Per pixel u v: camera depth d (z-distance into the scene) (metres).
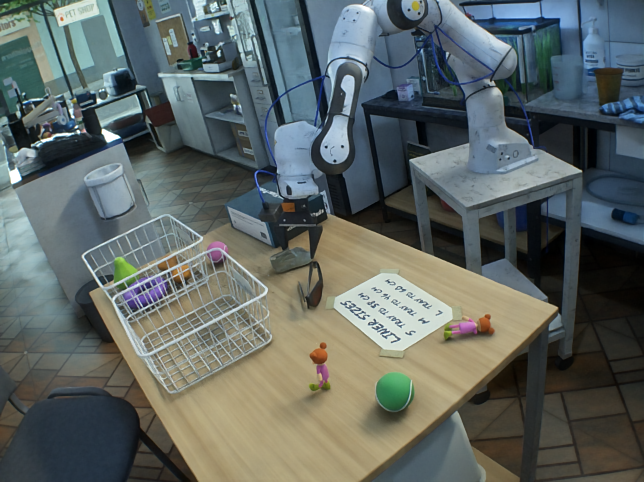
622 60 1.681
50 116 3.724
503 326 0.903
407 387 0.762
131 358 1.062
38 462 1.215
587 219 1.792
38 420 1.363
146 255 2.748
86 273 2.570
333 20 2.664
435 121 2.316
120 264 1.294
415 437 0.736
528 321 0.897
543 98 1.776
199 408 0.887
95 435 1.289
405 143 3.218
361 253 1.250
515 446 1.488
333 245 1.316
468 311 0.965
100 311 1.270
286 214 1.242
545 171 1.397
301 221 1.227
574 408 1.550
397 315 1.003
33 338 2.697
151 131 5.743
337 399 0.840
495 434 1.552
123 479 1.198
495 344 0.867
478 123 1.421
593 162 2.142
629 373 1.602
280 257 1.231
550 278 2.196
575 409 1.545
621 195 1.882
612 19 1.784
